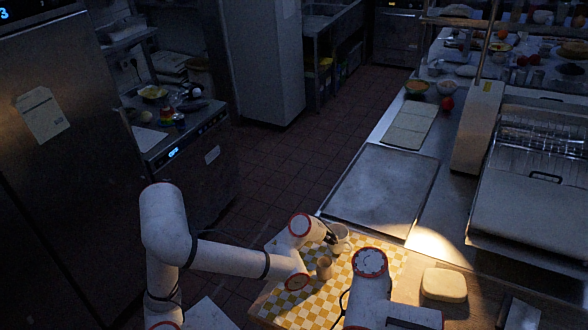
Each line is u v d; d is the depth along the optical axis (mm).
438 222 1625
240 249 1039
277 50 3404
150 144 2248
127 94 2722
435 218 1644
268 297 1389
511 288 1353
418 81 2572
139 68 2798
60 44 1557
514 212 1460
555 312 1272
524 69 2530
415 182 1835
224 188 2868
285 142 3796
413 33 4622
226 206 3113
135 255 2219
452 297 1307
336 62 4239
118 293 2177
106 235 2000
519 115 1665
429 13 2557
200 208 2673
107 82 1785
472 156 1778
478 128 1698
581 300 1303
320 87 4119
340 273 1451
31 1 1428
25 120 1511
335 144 3712
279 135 3904
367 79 4795
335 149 3646
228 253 1001
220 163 2728
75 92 1662
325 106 4319
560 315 1263
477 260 1459
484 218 1446
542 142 1734
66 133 1672
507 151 1763
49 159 1635
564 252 1316
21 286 1666
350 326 738
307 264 1494
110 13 2494
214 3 3324
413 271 1439
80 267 1908
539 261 1317
